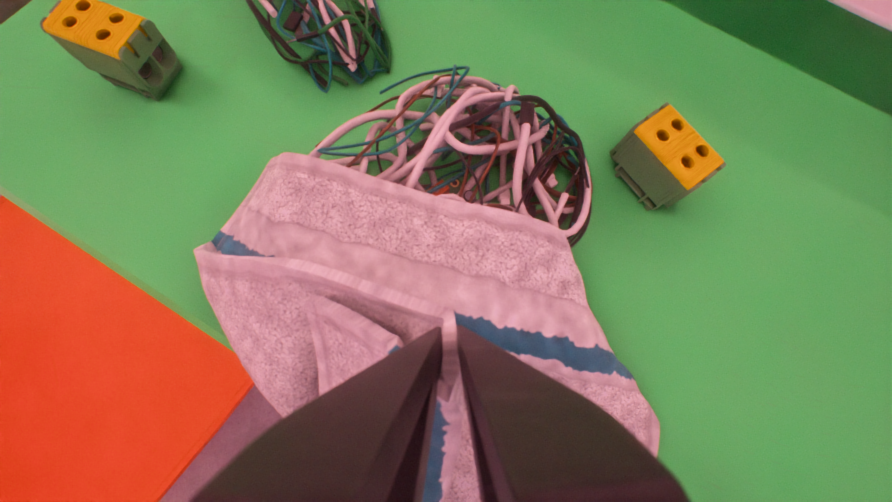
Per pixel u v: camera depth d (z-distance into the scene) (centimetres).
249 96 26.7
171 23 28.0
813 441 22.7
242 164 25.3
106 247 23.2
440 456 13.7
